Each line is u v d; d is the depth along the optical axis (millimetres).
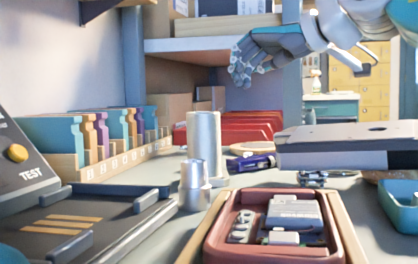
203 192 383
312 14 421
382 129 455
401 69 5386
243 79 496
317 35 413
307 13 423
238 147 708
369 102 5175
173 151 750
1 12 553
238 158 575
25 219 313
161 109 942
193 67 1410
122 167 576
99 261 241
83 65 760
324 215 289
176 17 961
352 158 429
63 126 480
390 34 398
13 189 338
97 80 810
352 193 432
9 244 262
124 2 760
